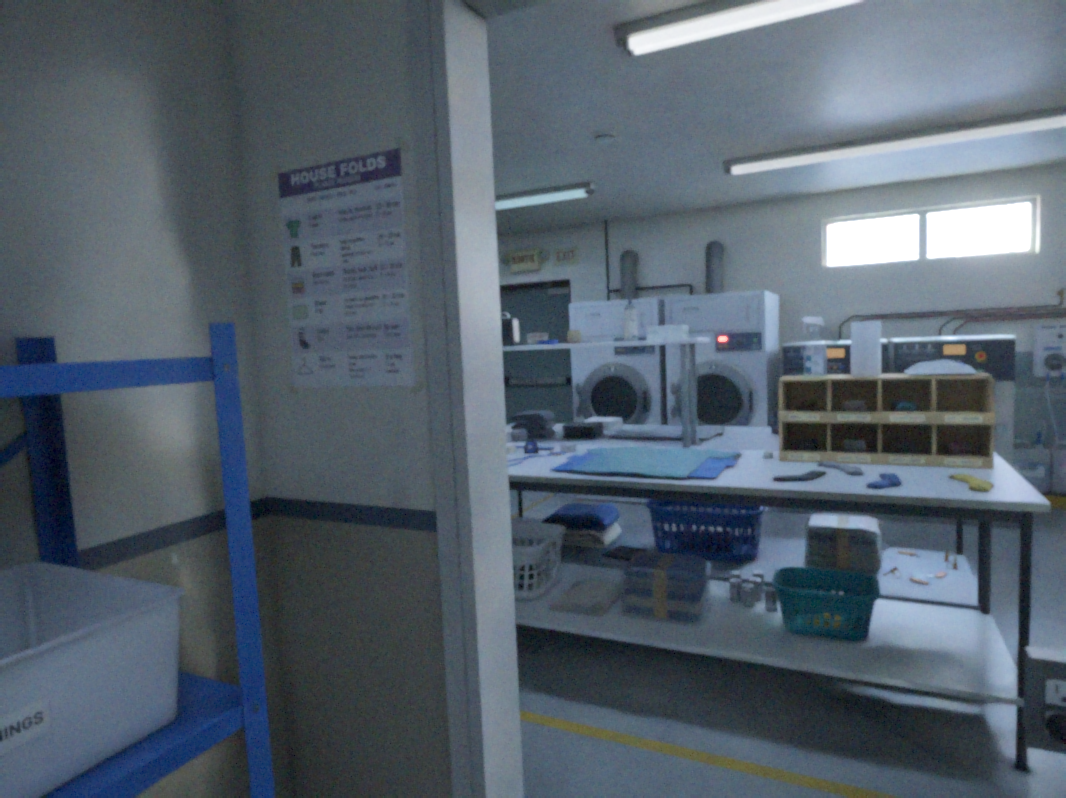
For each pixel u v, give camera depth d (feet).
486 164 3.982
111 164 3.634
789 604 8.652
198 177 4.113
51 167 3.363
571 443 11.017
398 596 4.168
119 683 2.418
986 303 18.192
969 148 15.330
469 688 3.950
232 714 2.708
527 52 9.204
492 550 4.045
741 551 11.482
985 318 18.236
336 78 3.974
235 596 2.710
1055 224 17.366
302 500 4.446
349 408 4.188
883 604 9.539
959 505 6.978
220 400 2.647
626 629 9.097
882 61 10.068
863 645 8.337
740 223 20.767
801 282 20.172
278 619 4.663
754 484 8.021
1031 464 17.074
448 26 3.614
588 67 9.804
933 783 6.939
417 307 3.886
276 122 4.213
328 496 4.341
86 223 3.516
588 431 12.308
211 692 2.858
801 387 9.878
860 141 14.179
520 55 9.290
